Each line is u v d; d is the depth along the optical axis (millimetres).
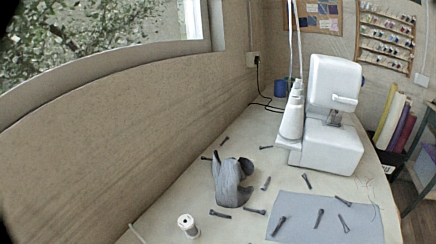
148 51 337
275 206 284
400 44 487
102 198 227
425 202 504
